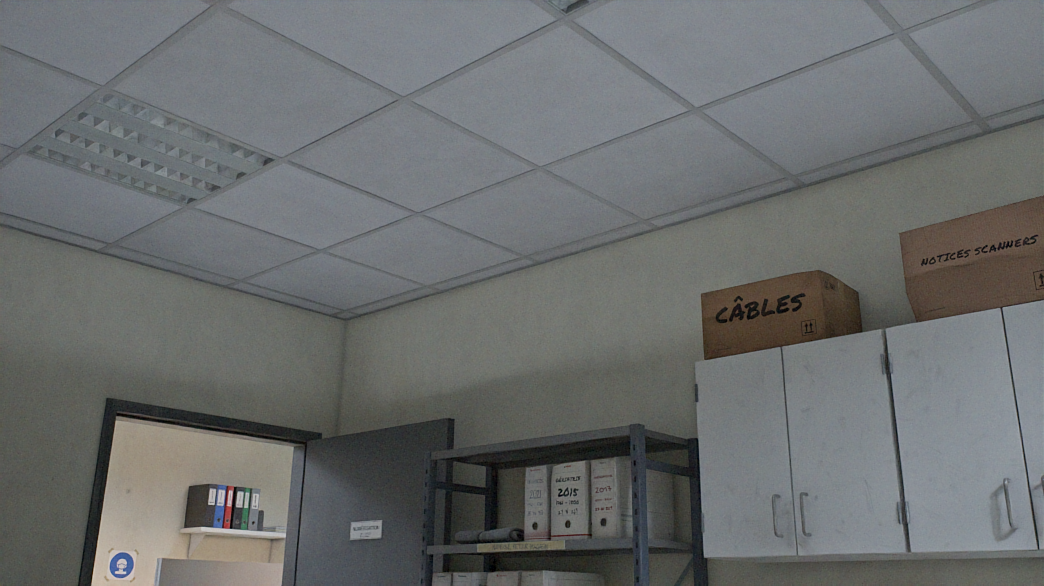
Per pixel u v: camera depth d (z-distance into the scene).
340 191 3.348
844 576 2.844
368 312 4.730
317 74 2.607
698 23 2.355
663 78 2.603
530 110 2.780
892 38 2.400
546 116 2.812
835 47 2.448
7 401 3.582
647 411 3.472
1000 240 2.459
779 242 3.272
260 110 2.802
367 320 4.750
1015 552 2.318
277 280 4.288
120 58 2.542
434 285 4.316
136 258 4.033
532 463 3.743
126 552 6.812
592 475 3.110
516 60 2.525
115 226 3.691
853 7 2.284
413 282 4.281
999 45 2.429
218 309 4.336
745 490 2.768
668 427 3.394
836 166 3.107
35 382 3.672
